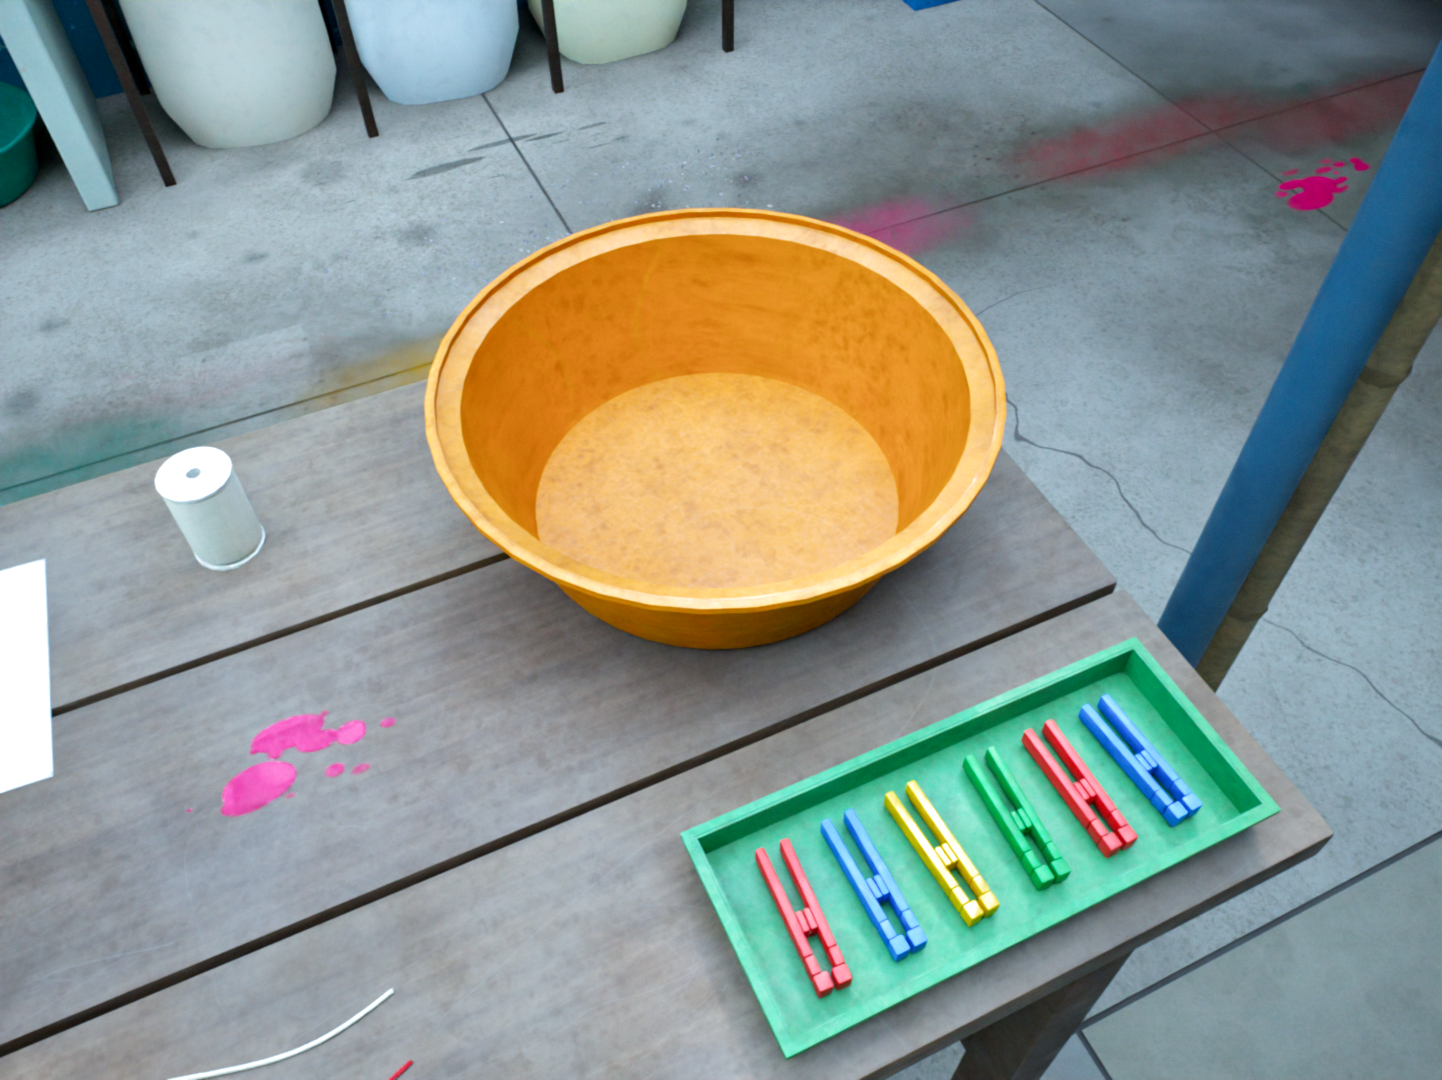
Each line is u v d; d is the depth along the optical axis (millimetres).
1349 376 731
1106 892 514
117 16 2284
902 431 694
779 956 516
